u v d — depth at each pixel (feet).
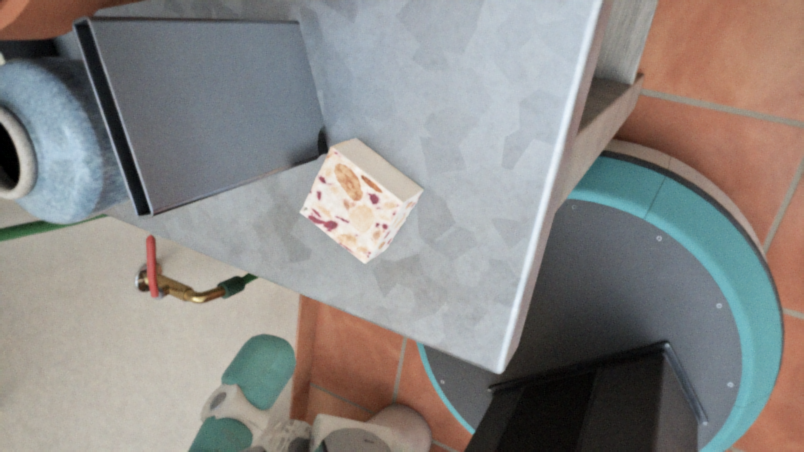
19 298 2.346
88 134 0.796
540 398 2.885
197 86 0.661
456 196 0.818
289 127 0.801
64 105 0.783
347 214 0.823
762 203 3.137
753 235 2.868
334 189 0.820
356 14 0.799
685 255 2.578
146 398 3.234
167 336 3.235
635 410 2.378
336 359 4.890
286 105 0.799
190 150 0.644
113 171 0.839
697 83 3.099
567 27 0.686
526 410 2.840
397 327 0.936
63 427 2.758
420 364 4.511
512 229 0.796
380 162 0.835
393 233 0.861
